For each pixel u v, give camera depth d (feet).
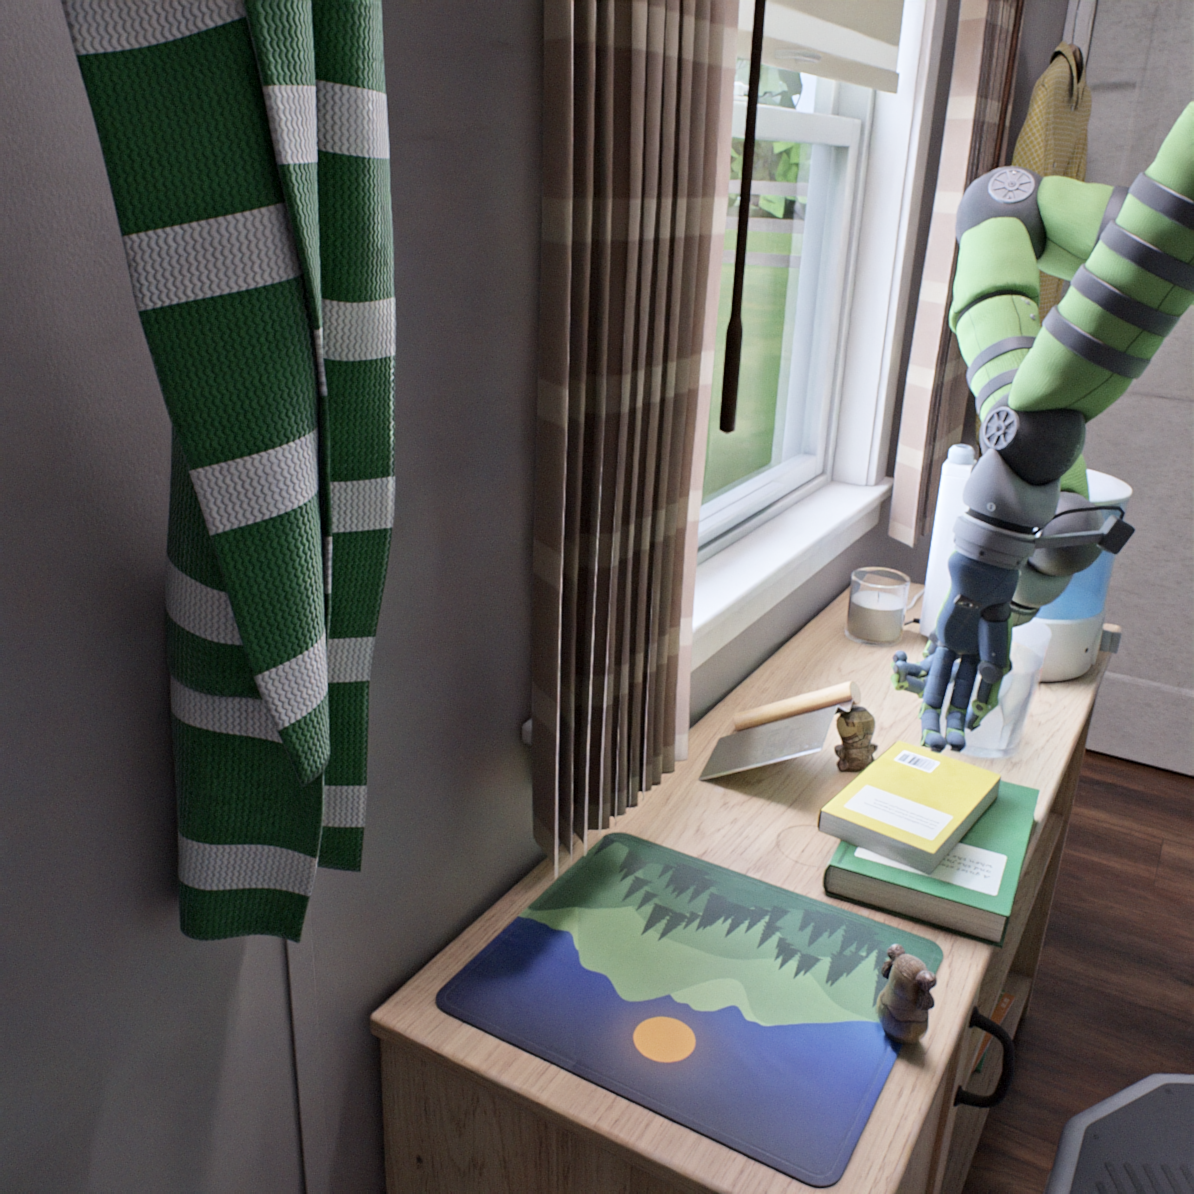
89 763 1.973
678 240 2.773
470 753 3.057
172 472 1.879
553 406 2.571
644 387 2.824
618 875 3.409
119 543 1.929
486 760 3.138
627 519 2.888
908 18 5.086
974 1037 4.305
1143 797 8.597
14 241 1.657
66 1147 2.114
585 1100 2.599
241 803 2.044
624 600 2.973
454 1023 2.814
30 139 1.645
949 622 3.107
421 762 2.862
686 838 3.622
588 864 3.456
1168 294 2.571
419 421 2.564
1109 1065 5.985
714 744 4.215
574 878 3.386
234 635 1.903
